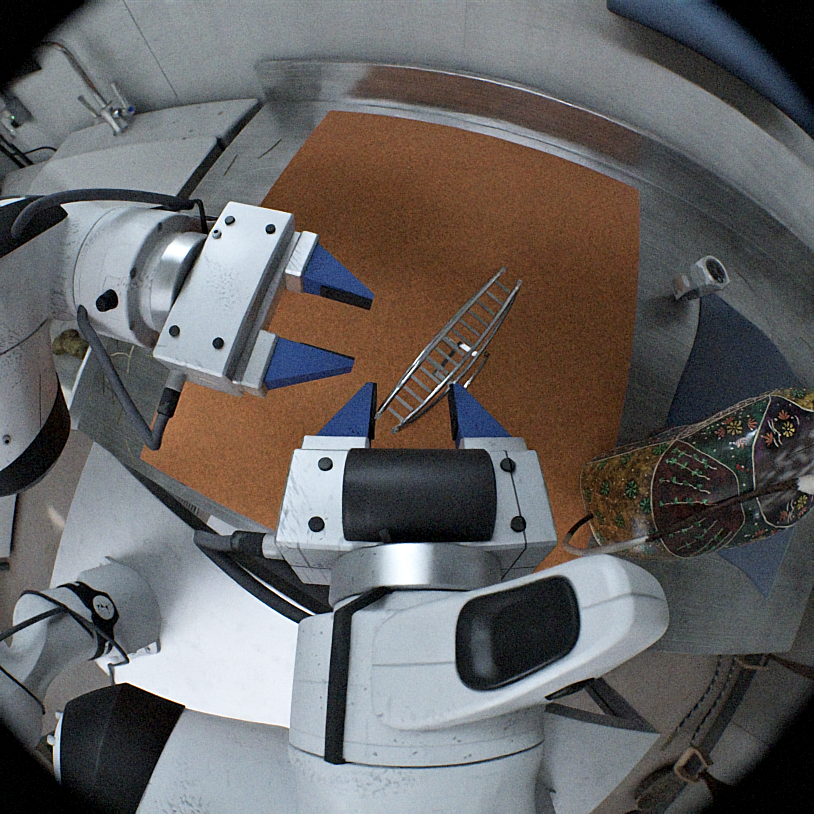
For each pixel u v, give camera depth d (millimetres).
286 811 77
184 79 429
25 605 244
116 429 355
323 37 341
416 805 54
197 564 470
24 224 103
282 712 415
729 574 282
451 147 406
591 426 325
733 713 775
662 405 329
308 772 66
